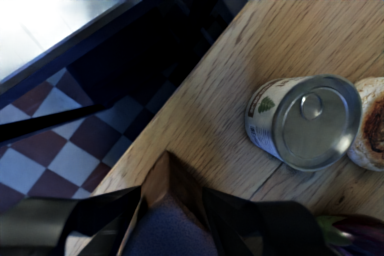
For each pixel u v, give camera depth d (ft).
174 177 0.369
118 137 2.901
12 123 0.956
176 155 0.515
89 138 2.829
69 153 2.831
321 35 0.503
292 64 0.509
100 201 0.243
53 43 0.414
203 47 2.793
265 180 0.597
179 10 2.615
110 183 0.501
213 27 2.748
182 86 0.473
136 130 2.923
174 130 0.496
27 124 1.042
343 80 0.374
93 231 0.200
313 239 0.166
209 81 0.480
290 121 0.391
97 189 0.502
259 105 0.451
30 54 0.411
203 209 0.384
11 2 0.384
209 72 0.475
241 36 0.467
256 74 0.498
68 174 2.906
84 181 2.983
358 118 0.408
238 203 0.260
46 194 2.923
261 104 0.443
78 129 2.769
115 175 0.498
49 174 2.855
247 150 0.550
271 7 0.462
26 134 1.004
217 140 0.525
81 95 2.662
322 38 0.505
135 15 0.526
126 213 0.313
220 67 0.476
